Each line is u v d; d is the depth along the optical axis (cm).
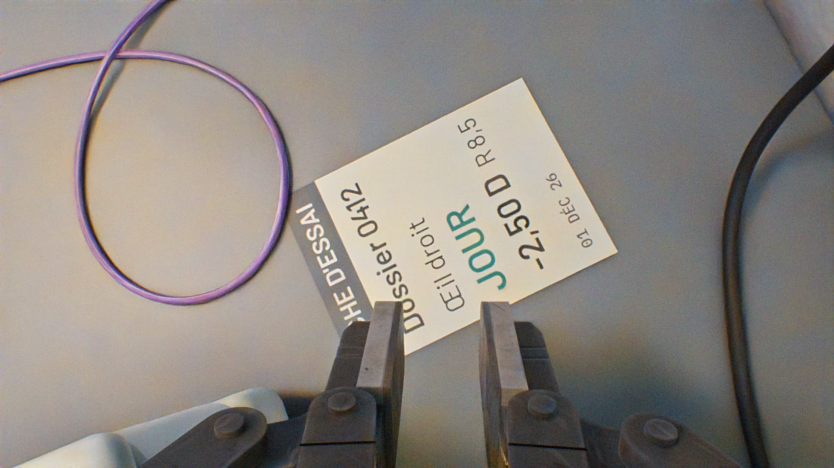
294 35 23.6
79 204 23.1
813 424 19.6
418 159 22.2
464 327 21.2
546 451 9.2
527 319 21.0
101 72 23.6
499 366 11.5
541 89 22.2
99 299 22.8
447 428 20.8
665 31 22.0
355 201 22.2
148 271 22.8
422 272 21.5
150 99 23.8
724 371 20.1
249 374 21.8
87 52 24.4
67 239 23.3
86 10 24.7
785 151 21.0
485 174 21.8
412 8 23.2
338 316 21.6
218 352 22.0
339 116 22.9
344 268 21.8
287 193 22.3
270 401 19.3
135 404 22.1
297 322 21.9
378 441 10.4
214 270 22.5
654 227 21.0
